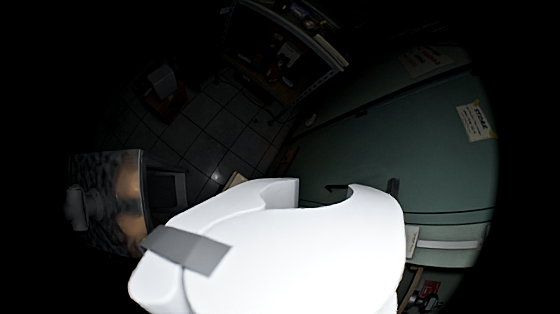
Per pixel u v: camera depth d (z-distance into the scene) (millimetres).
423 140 239
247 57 787
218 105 1152
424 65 272
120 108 627
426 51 251
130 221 192
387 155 347
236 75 1213
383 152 367
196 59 668
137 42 602
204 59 909
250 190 62
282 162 1069
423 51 274
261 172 1273
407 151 282
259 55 873
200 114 1064
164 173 754
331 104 998
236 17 574
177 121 956
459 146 116
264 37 964
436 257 80
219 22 509
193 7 278
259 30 1203
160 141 867
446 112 168
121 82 593
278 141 1402
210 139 1090
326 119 910
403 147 301
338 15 620
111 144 577
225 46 1004
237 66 855
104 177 159
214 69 1050
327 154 651
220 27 564
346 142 576
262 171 1279
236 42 750
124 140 668
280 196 85
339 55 498
